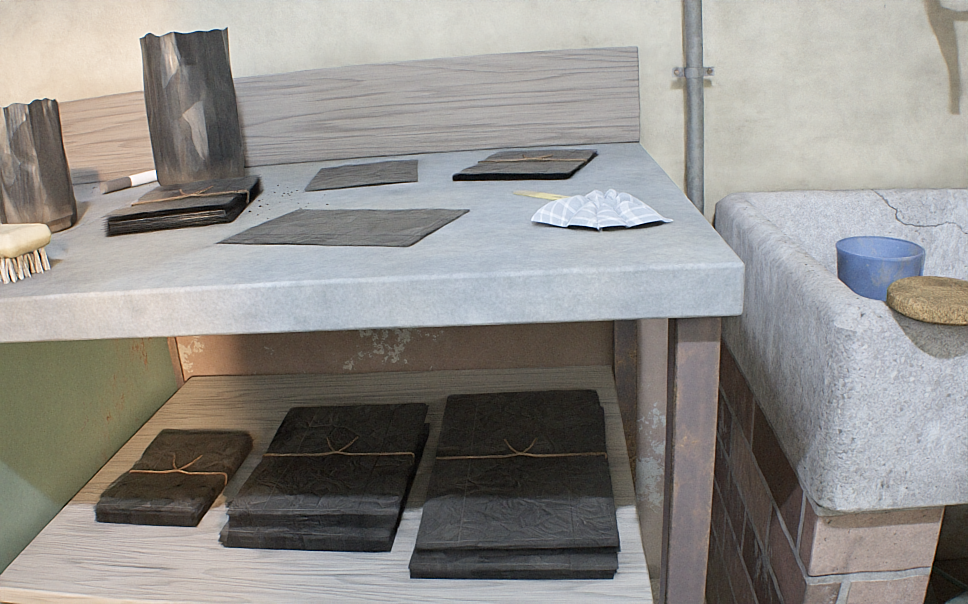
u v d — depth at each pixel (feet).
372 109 3.901
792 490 2.765
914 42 3.597
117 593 2.603
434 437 3.576
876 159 3.818
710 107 3.827
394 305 1.895
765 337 2.996
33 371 3.099
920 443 2.248
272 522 2.861
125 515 3.028
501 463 3.141
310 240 2.285
